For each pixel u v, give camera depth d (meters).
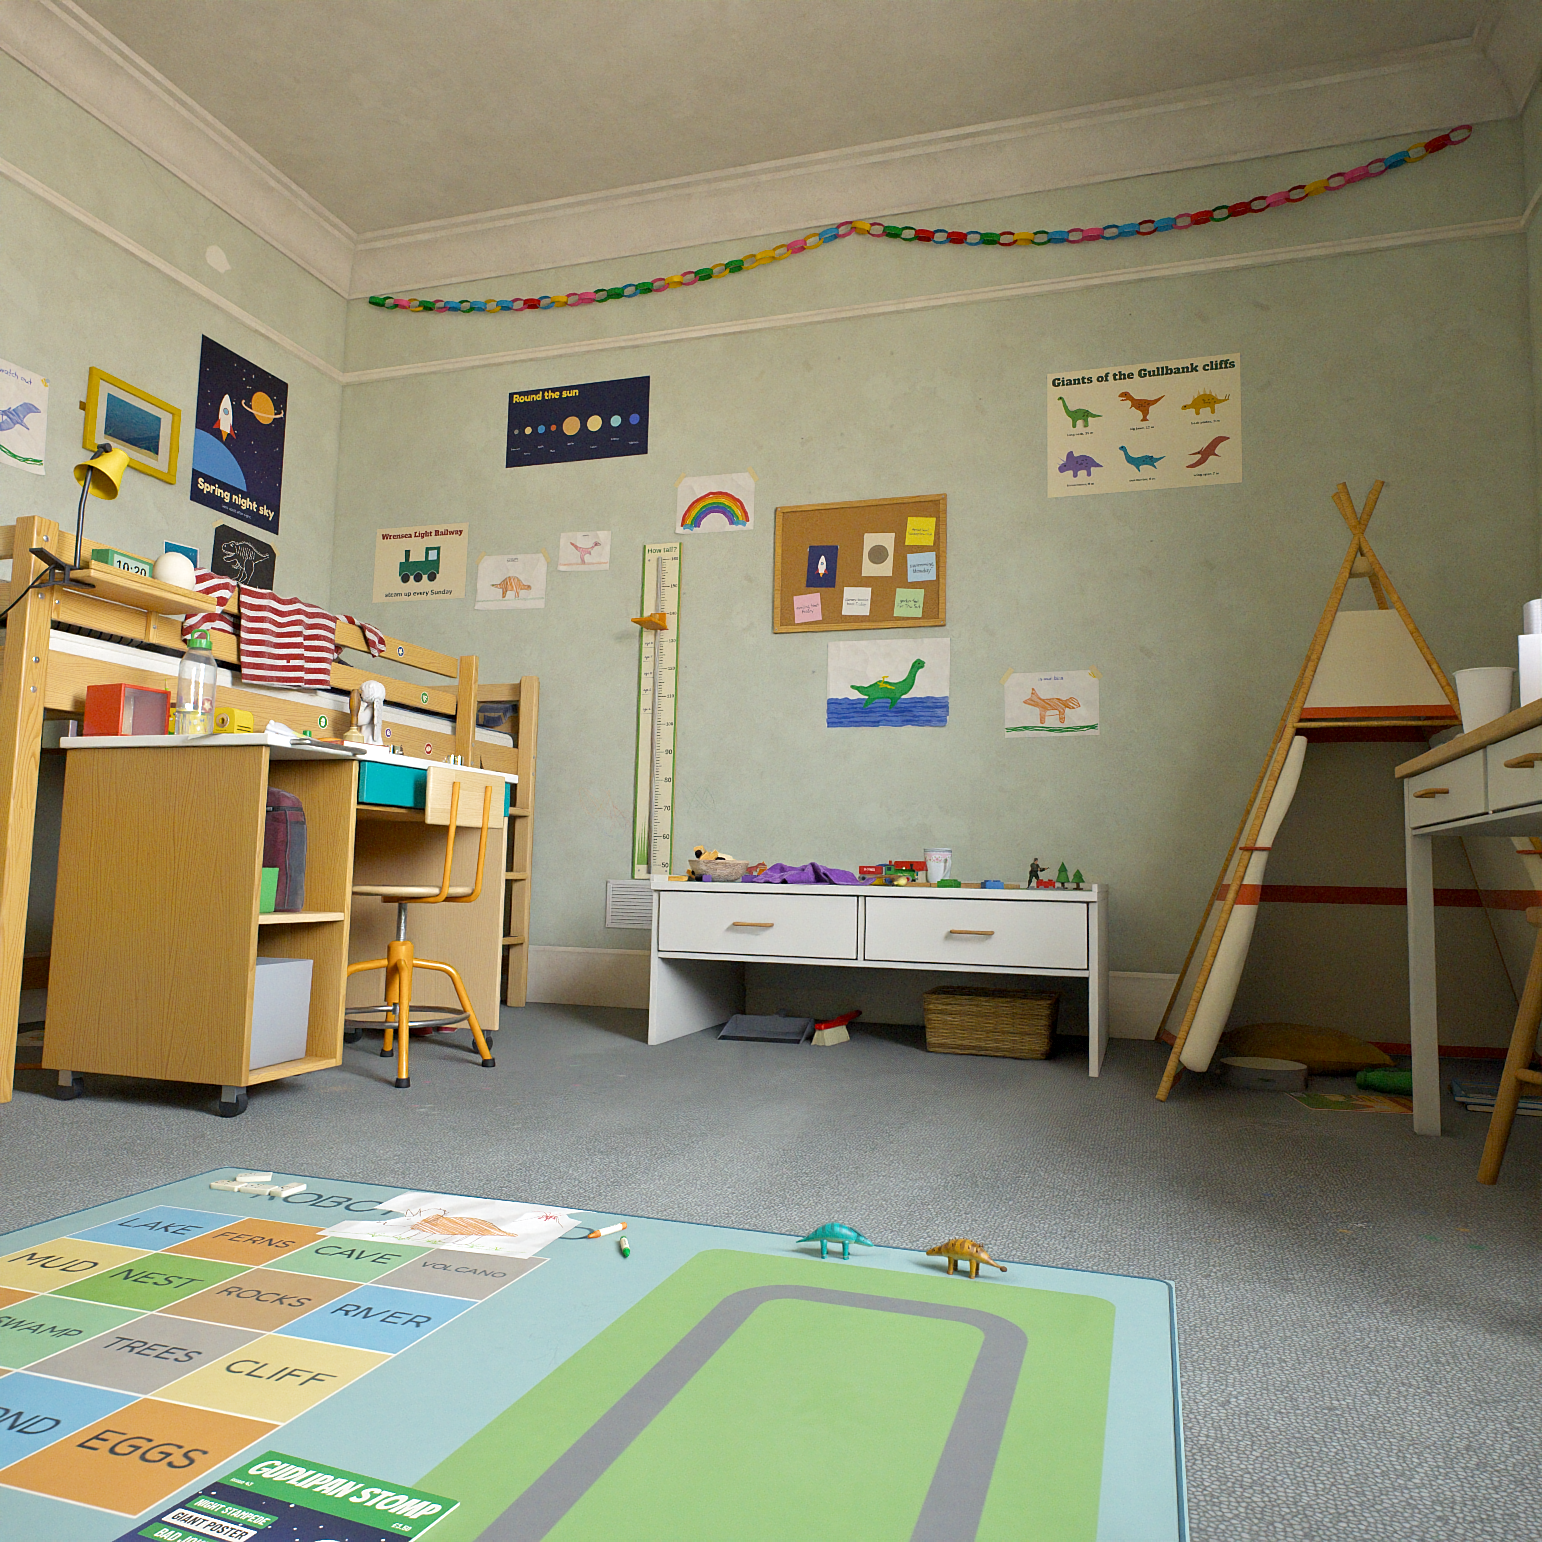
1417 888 2.263
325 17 3.369
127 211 3.698
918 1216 1.614
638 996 4.006
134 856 2.247
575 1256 1.403
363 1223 1.514
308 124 3.858
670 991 3.264
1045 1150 2.027
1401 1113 2.430
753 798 3.970
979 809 3.730
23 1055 2.774
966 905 2.929
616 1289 1.295
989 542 3.804
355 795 2.427
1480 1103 2.475
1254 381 3.597
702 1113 2.276
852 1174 1.834
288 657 2.960
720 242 4.213
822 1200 1.684
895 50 3.452
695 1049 3.102
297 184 4.199
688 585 4.122
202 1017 2.161
